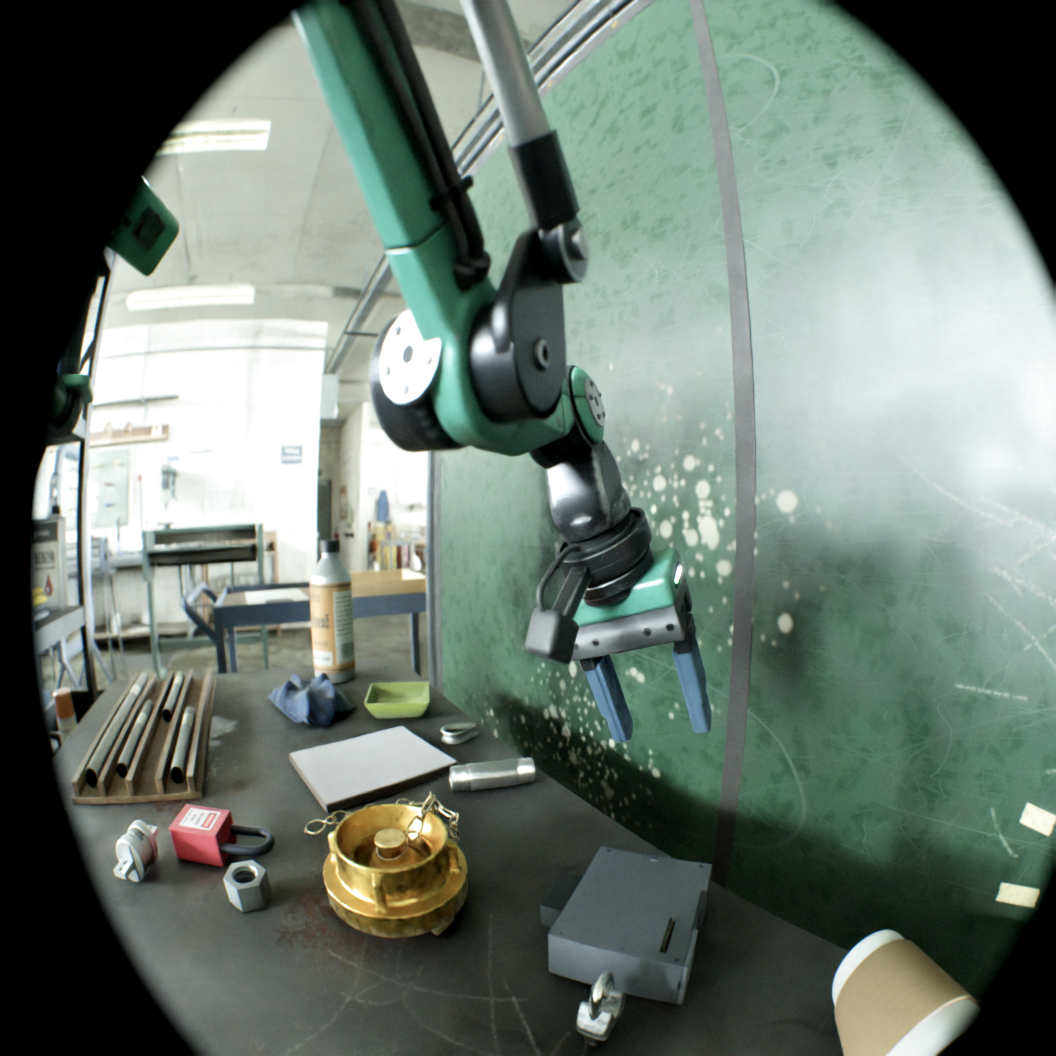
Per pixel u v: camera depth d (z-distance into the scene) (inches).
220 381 178.85
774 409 17.27
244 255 130.17
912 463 12.85
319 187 108.42
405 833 11.41
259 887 9.32
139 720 15.63
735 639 19.32
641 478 23.48
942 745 12.00
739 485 18.86
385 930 9.09
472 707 40.42
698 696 12.06
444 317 5.88
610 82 22.93
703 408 20.15
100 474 140.30
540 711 31.67
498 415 6.74
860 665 14.79
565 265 6.34
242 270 139.73
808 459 16.24
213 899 8.93
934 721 12.32
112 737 13.35
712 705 20.41
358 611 51.90
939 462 12.01
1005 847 9.42
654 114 20.48
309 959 8.31
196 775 13.76
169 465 153.86
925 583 12.70
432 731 22.48
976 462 10.86
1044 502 8.84
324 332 209.08
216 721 19.89
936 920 11.22
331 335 225.63
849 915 14.36
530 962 9.51
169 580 170.60
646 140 21.21
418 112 4.80
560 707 29.79
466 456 39.56
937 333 11.41
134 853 7.98
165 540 114.53
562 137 27.29
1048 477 8.63
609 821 15.60
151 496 161.58
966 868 10.60
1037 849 8.29
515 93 4.80
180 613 174.97
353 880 9.51
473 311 6.30
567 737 29.31
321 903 10.28
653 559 11.74
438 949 9.61
